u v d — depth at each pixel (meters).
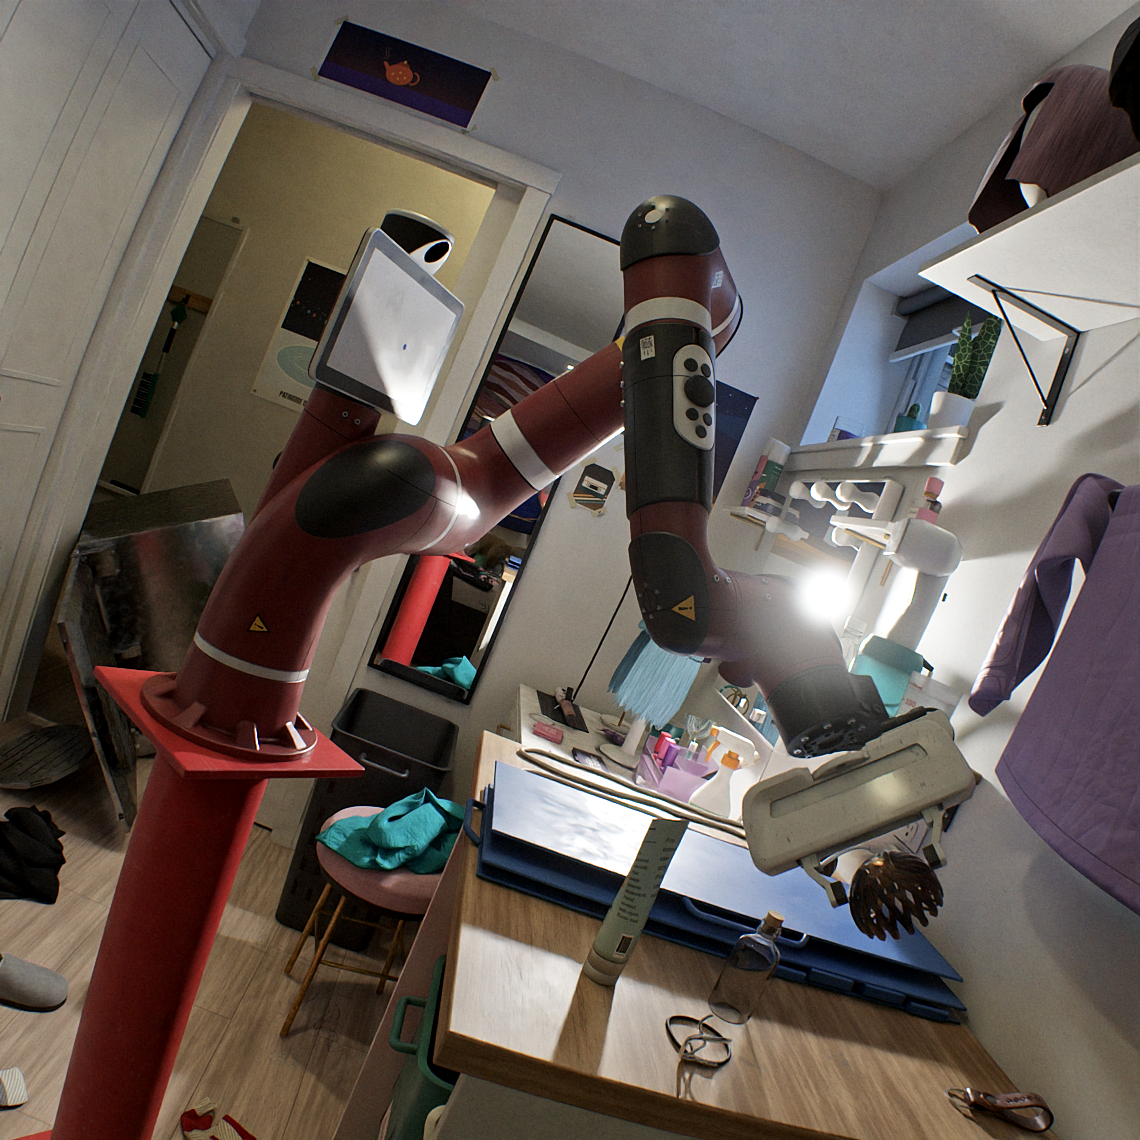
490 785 0.964
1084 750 0.732
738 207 2.333
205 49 2.098
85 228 1.950
